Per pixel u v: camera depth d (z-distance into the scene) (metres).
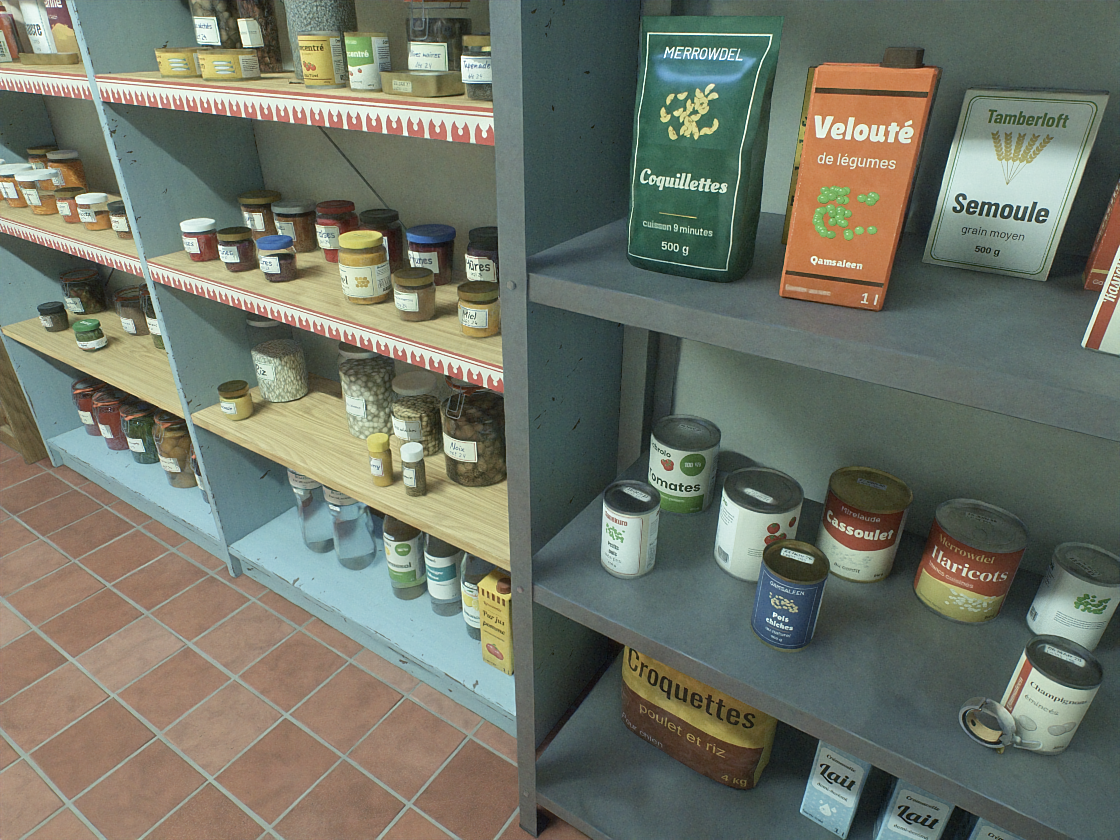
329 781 1.303
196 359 1.524
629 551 0.929
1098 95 0.639
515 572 0.951
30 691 1.474
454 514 1.240
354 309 1.149
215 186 1.455
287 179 1.515
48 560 1.827
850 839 1.093
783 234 0.827
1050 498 0.932
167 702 1.453
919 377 0.565
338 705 1.446
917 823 1.002
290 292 1.218
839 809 1.072
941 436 0.978
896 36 0.823
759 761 1.134
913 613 0.899
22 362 2.043
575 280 0.716
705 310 0.646
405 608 1.544
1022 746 0.735
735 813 1.128
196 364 1.527
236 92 1.040
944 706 0.778
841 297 0.648
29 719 1.415
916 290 0.693
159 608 1.682
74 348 1.850
